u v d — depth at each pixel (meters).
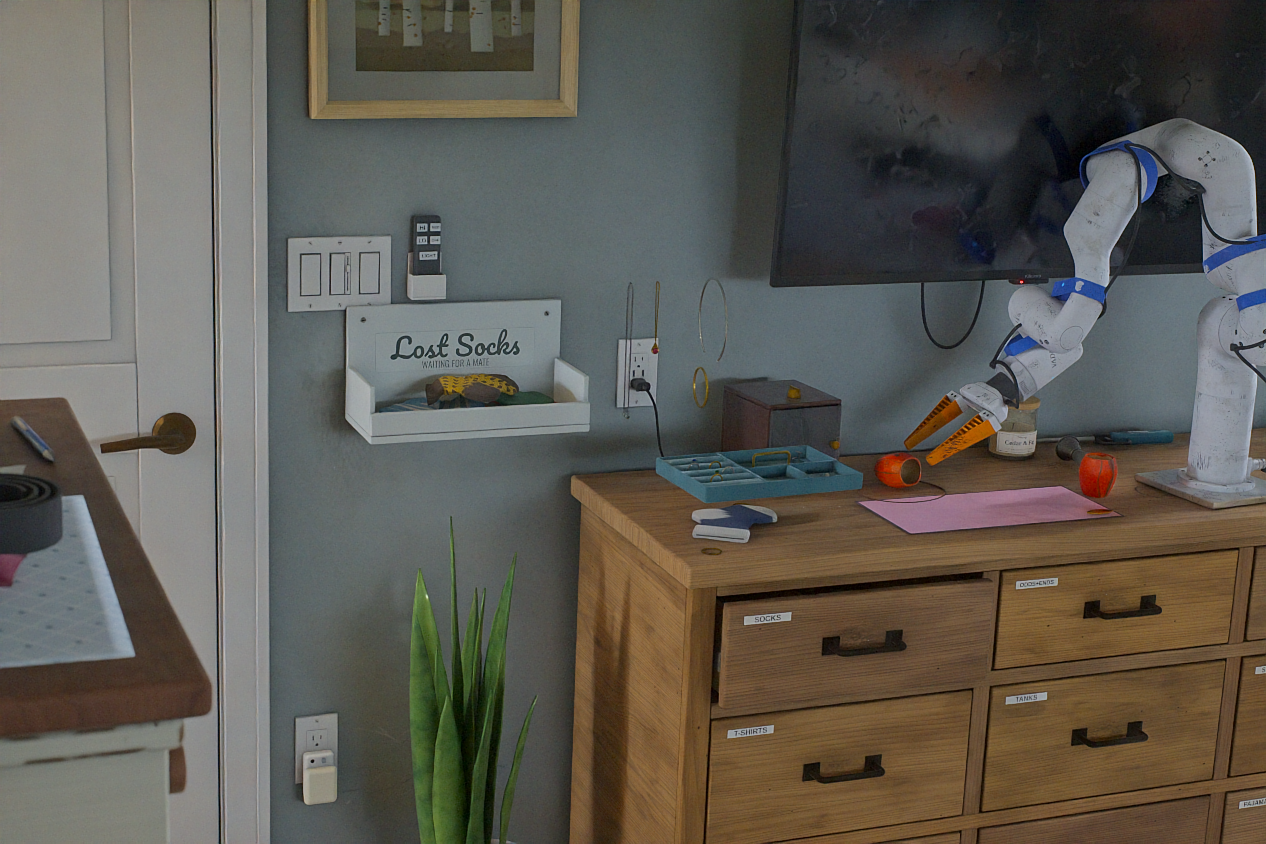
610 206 3.274
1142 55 3.351
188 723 3.225
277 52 3.019
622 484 3.290
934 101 3.235
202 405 3.108
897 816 3.168
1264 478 3.486
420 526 3.287
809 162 3.187
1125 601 3.231
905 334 3.536
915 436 3.370
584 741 3.402
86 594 1.375
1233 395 3.317
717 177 3.332
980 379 3.615
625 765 3.228
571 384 3.217
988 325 3.594
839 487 2.988
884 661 3.045
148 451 3.095
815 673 3.005
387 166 3.123
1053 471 3.475
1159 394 3.768
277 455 3.170
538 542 3.372
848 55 3.154
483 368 3.246
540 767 3.477
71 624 1.319
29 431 1.745
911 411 3.578
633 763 3.194
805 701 3.056
